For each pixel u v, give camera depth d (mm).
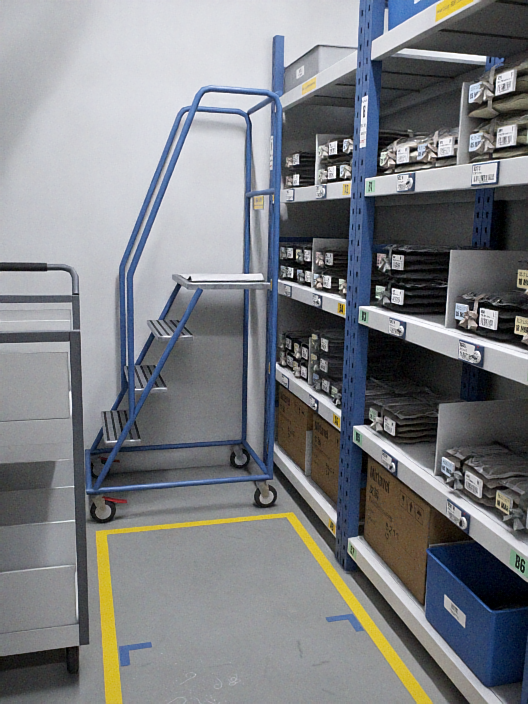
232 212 3139
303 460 2926
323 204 3247
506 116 1568
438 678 1807
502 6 1628
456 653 1706
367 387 2455
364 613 2100
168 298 3134
